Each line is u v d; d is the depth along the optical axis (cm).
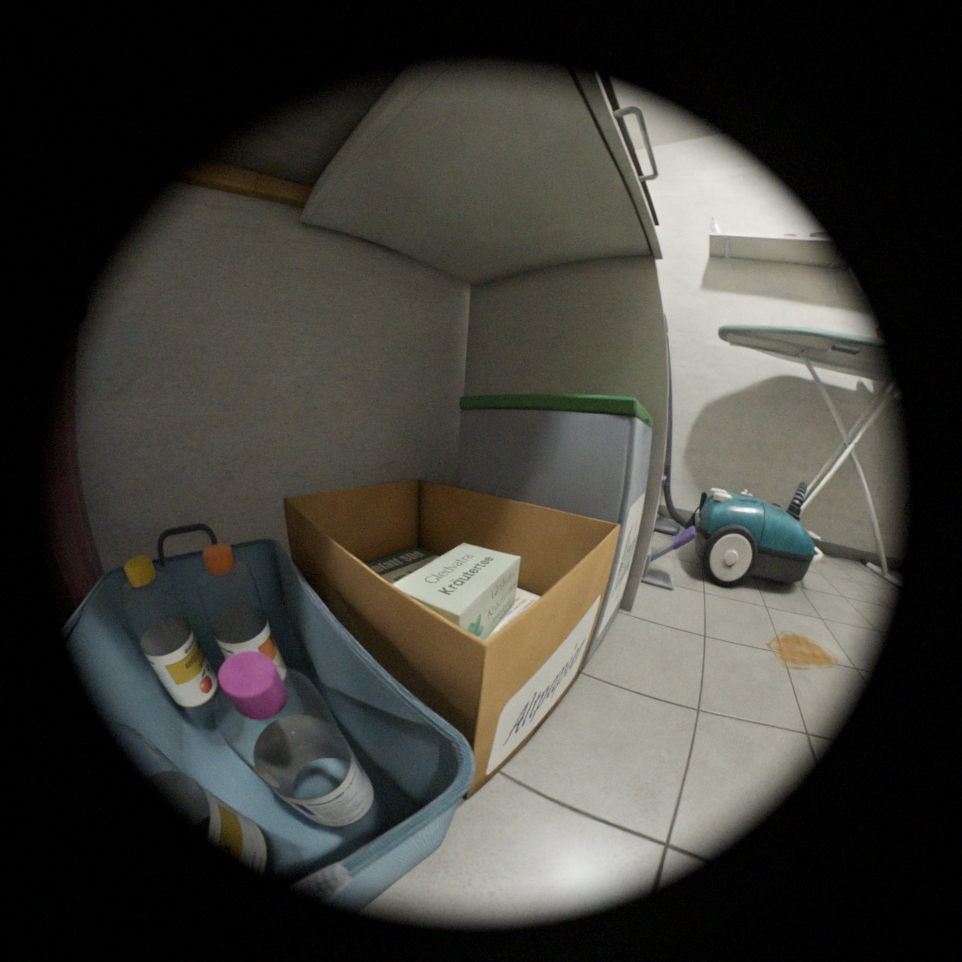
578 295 47.7
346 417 50.8
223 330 28.1
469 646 11.7
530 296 54.8
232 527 36.6
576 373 51.9
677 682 28.9
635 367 44.0
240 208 19.6
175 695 11.0
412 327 57.2
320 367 44.3
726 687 24.1
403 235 39.4
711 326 88.7
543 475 36.7
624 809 12.4
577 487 33.8
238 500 37.1
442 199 29.0
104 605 8.9
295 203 25.9
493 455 41.4
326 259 37.3
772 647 27.5
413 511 49.1
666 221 81.7
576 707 28.6
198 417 29.0
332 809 7.5
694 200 64.1
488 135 14.9
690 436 109.1
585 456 32.6
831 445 54.3
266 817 8.5
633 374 44.5
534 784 17.8
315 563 24.9
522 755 21.9
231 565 18.0
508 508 37.8
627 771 17.1
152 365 19.8
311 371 43.1
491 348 64.0
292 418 42.6
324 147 17.0
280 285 32.9
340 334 45.3
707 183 53.4
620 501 30.4
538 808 14.7
